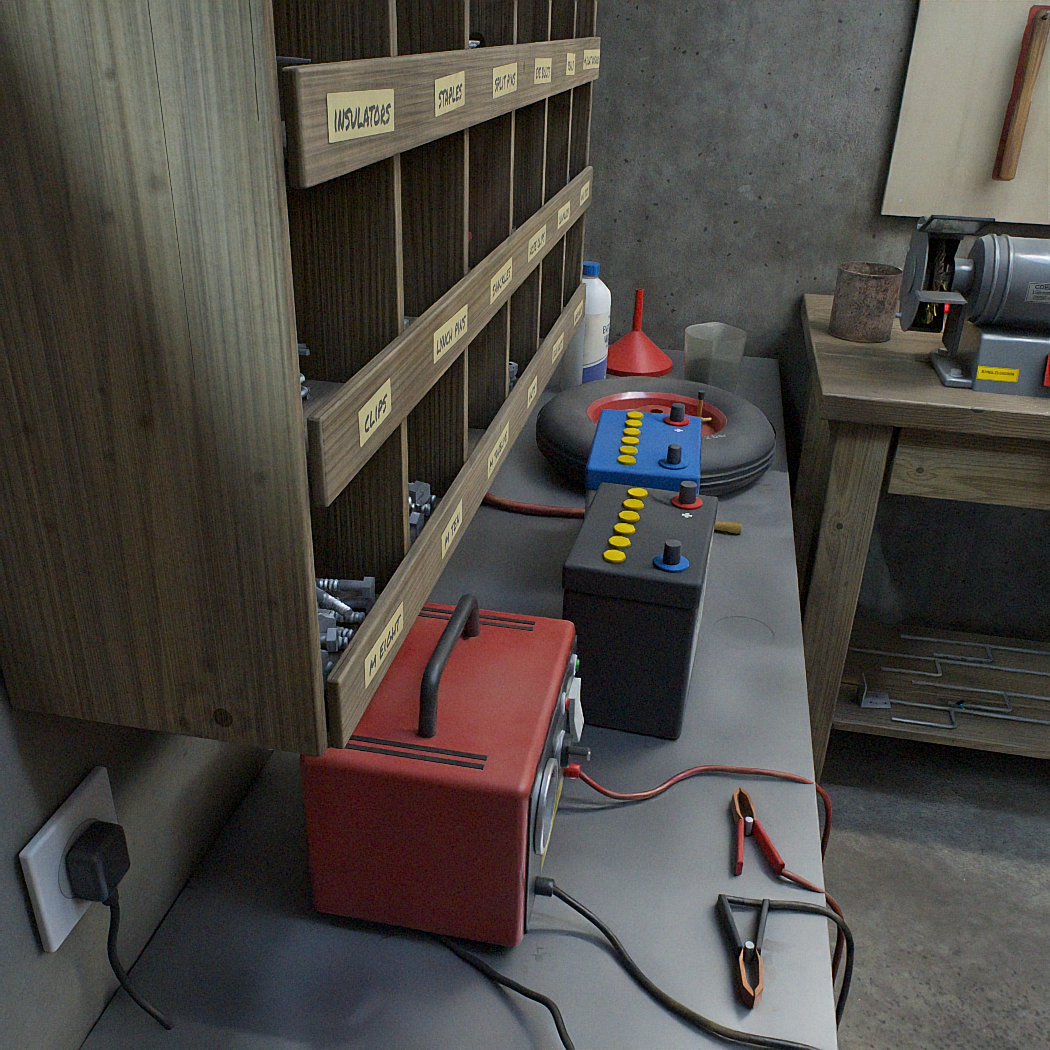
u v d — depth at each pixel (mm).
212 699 546
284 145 461
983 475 1604
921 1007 1623
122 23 397
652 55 1991
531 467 1615
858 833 1969
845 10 1894
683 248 2142
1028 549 2286
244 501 485
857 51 1919
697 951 786
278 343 445
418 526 758
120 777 715
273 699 537
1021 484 1598
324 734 548
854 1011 1613
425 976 758
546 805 804
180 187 422
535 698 789
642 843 887
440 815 720
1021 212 1968
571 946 786
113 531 509
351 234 579
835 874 1872
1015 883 1865
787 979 765
